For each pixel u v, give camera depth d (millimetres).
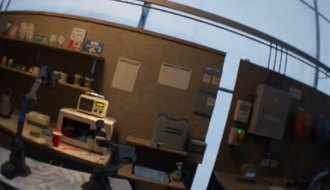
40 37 1887
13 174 880
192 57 2166
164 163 2153
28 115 1819
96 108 1835
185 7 2192
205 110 2167
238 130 2173
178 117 2160
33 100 1106
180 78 2154
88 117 1723
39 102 2025
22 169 979
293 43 2707
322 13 2788
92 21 2056
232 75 2619
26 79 2004
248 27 2260
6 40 1957
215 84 2180
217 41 2596
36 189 902
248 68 2265
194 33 2569
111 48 2091
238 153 2267
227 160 2256
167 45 2142
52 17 2021
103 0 2460
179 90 2158
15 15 1960
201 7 2573
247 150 2277
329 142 2419
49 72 1339
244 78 2262
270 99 2141
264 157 2300
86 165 1517
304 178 1913
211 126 2601
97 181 1151
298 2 2725
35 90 1191
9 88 1979
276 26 2676
